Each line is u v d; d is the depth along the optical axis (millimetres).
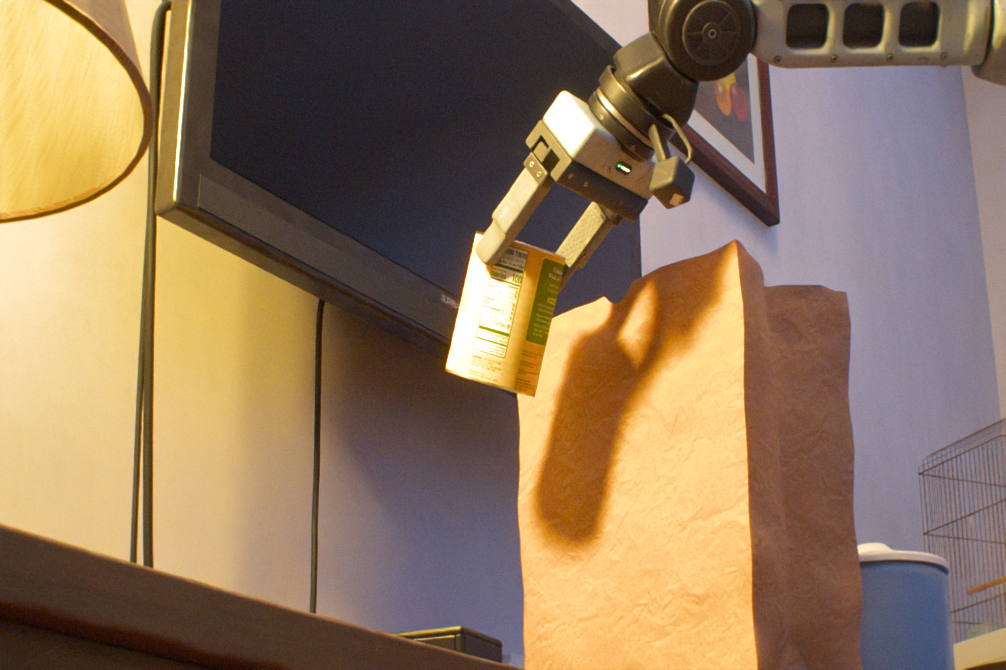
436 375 1712
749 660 1104
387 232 1455
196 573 1348
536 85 1746
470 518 1717
